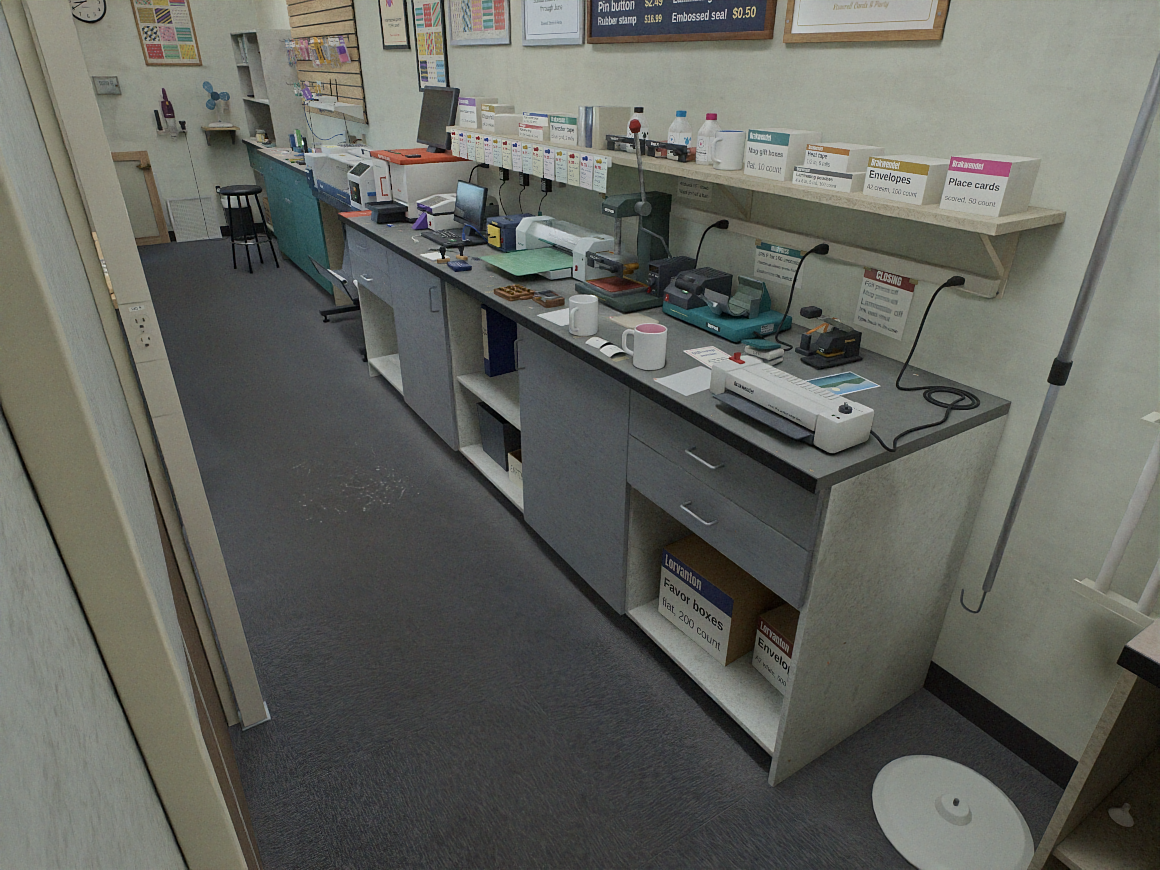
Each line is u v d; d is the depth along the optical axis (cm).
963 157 141.7
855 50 176.4
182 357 430.5
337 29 484.1
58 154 126.7
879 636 176.5
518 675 209.3
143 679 38.4
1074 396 153.7
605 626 227.8
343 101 510.9
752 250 221.0
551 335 205.6
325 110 534.1
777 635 185.9
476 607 235.3
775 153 180.7
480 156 303.2
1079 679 167.9
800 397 147.8
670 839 165.4
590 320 199.9
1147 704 112.9
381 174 352.7
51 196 103.1
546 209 317.7
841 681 174.8
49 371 30.6
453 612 233.0
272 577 248.1
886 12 166.7
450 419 304.8
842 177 165.5
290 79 597.8
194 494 160.3
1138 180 135.0
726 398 157.9
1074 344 143.2
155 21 631.1
